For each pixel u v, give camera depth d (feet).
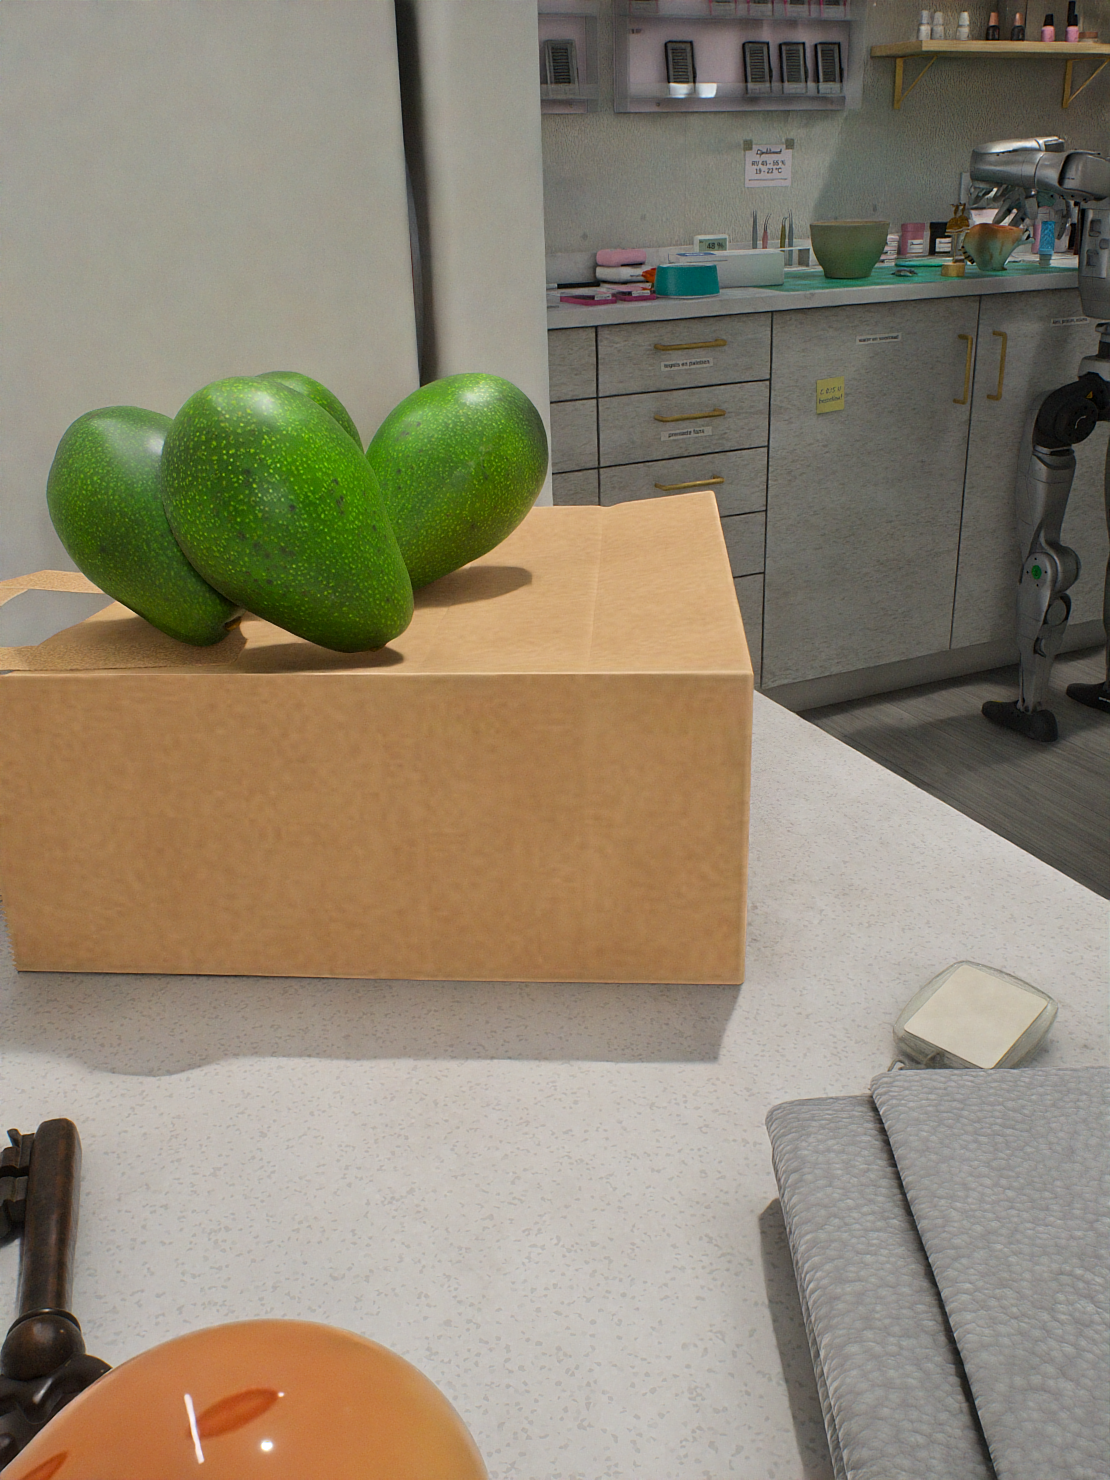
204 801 1.427
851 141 9.906
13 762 1.418
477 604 1.648
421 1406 0.653
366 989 1.471
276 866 1.447
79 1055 1.374
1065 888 1.624
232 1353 0.643
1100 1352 0.836
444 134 2.136
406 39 2.137
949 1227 0.940
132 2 1.885
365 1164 1.214
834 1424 0.884
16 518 2.064
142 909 1.477
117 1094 1.315
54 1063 1.363
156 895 1.469
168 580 1.465
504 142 2.176
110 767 1.413
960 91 10.144
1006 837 7.946
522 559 1.857
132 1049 1.381
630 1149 1.223
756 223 9.583
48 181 1.921
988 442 9.390
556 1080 1.317
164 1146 1.243
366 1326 1.044
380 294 2.179
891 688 10.113
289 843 1.439
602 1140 1.235
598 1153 1.219
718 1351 1.012
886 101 9.911
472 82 2.122
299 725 1.371
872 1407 0.832
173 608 1.476
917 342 8.843
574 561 1.809
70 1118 1.283
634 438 8.213
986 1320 0.860
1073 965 1.472
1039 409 8.532
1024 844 7.860
